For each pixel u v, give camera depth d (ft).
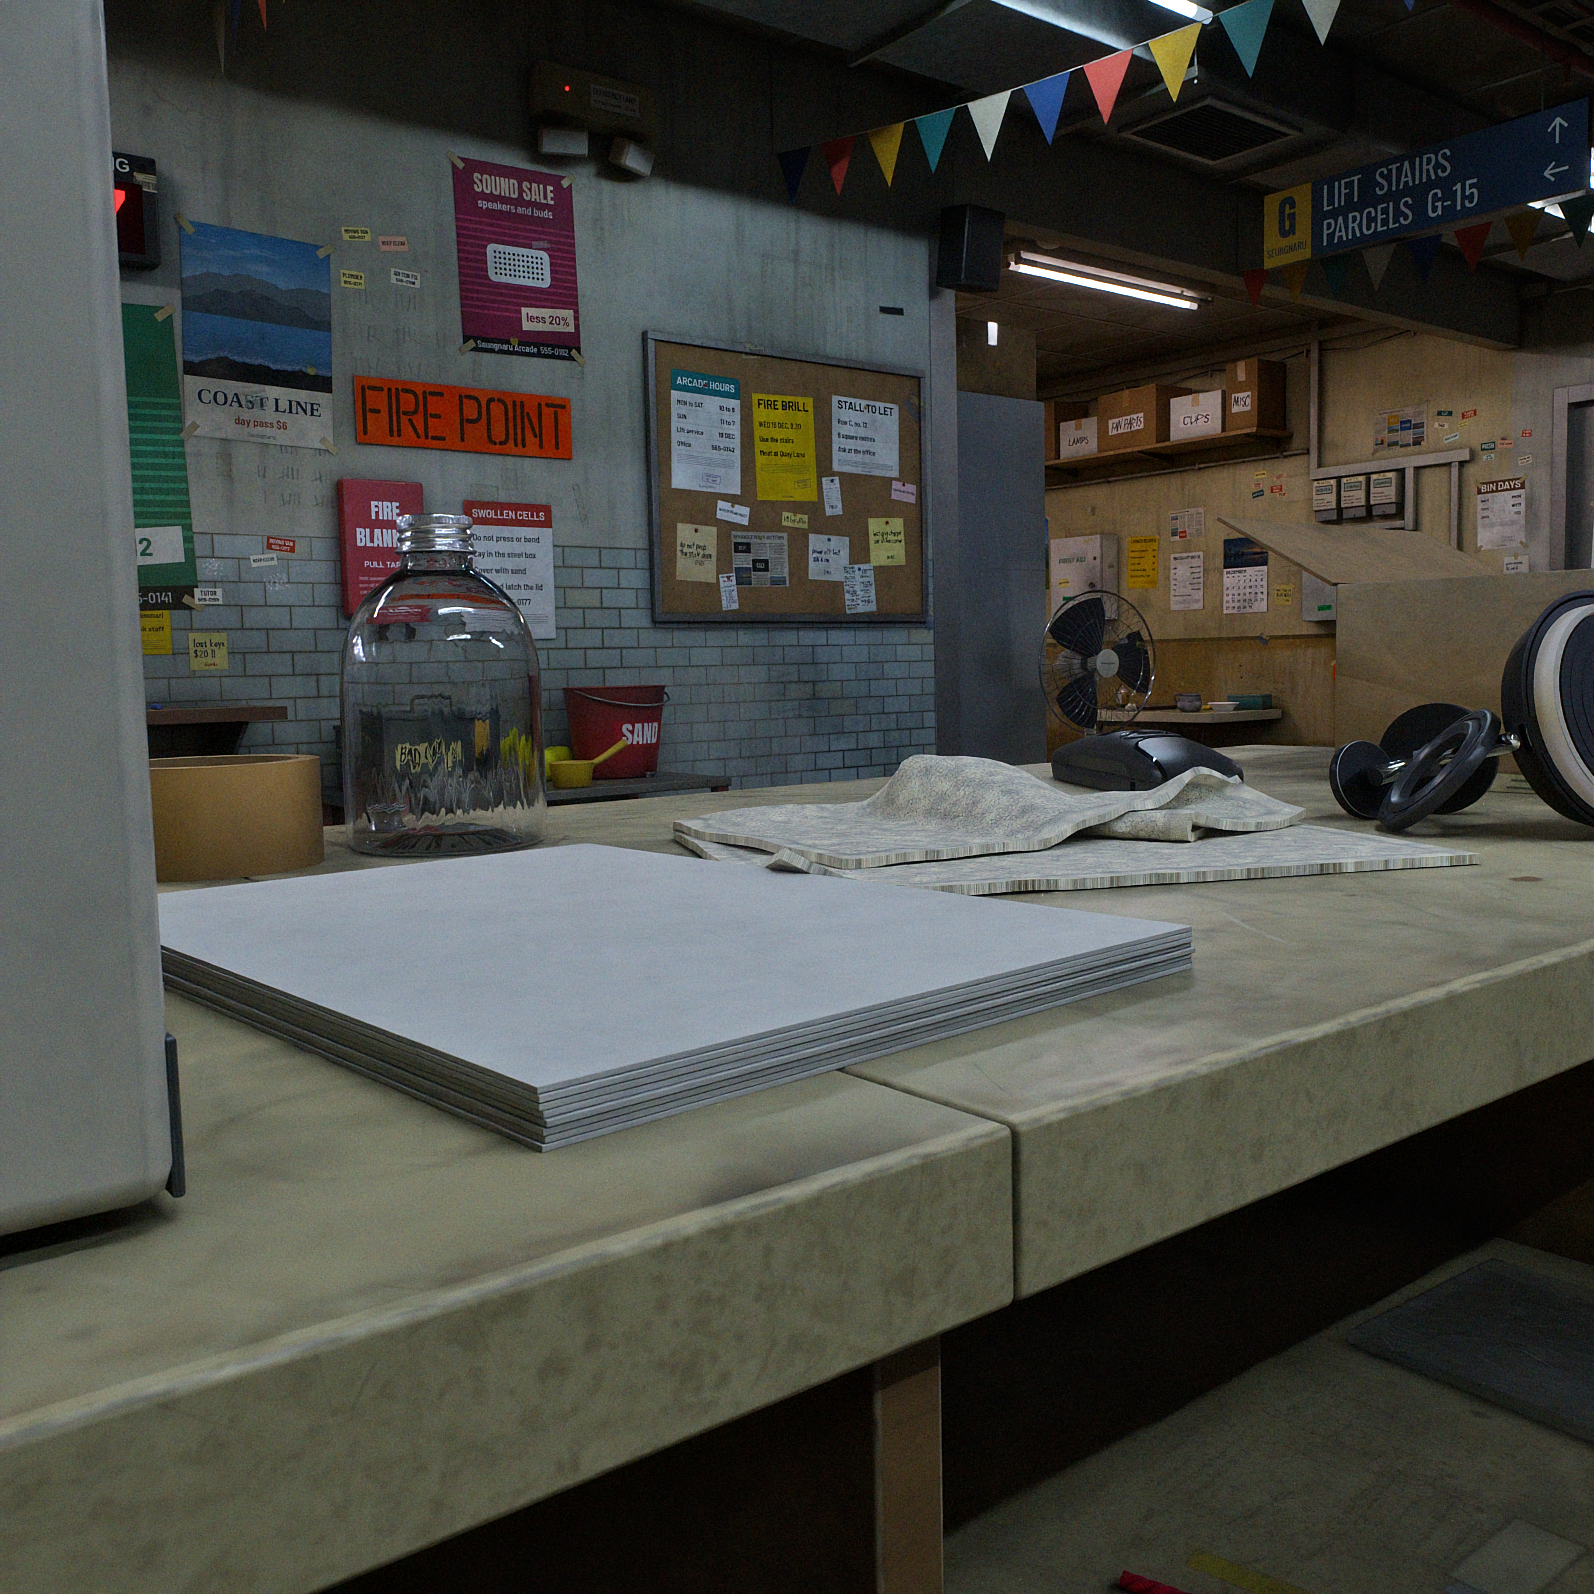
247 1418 0.593
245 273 9.541
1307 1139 1.073
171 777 1.986
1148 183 15.148
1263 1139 1.037
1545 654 2.088
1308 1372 3.194
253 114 9.520
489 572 10.734
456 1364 0.651
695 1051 0.918
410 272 10.238
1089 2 10.292
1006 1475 2.818
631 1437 0.712
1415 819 2.172
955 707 13.810
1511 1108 3.855
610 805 2.974
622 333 11.340
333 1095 0.966
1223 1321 3.449
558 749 10.772
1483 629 2.829
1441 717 2.451
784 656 12.512
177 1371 0.585
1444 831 2.237
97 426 0.687
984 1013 1.106
